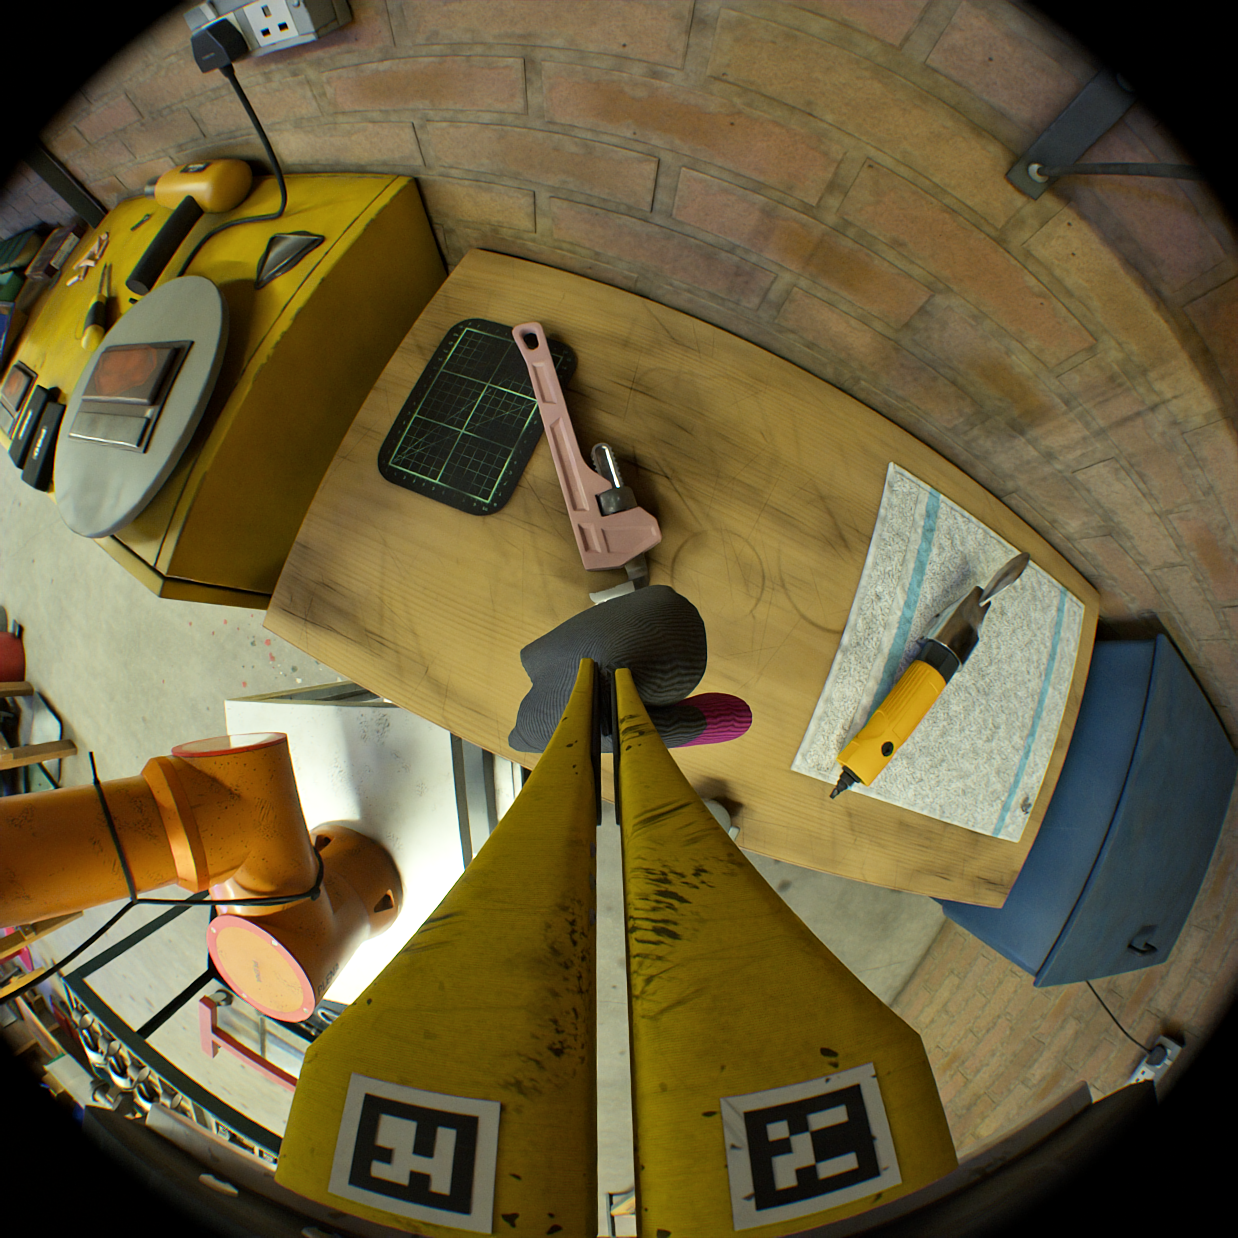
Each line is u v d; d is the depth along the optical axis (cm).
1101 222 11.1
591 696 11.8
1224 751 35.3
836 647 41.5
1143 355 16.2
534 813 8.0
